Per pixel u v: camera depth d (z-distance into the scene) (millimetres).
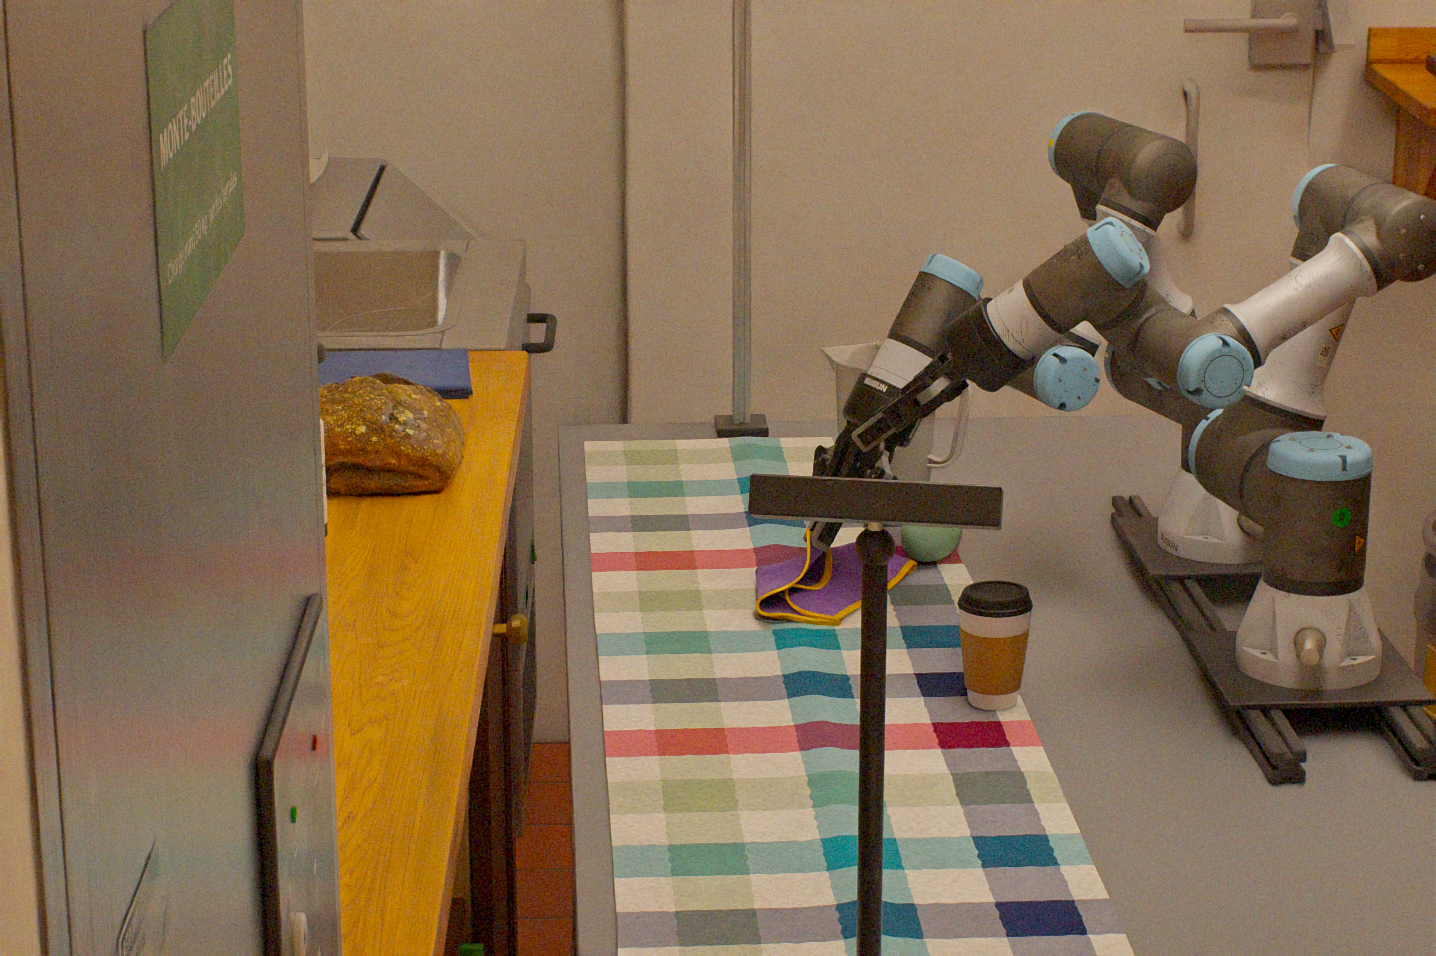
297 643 1315
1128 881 2309
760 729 2601
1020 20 4090
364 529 2557
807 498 2005
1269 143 4149
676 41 4088
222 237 1108
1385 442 4351
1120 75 4116
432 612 2356
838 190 4155
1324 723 2622
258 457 1206
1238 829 2404
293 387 1323
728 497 3242
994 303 2654
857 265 4187
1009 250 4185
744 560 3038
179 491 1008
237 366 1148
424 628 2321
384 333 3199
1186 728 2611
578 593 2951
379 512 2603
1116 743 2578
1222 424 2708
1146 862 2343
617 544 3089
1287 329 2562
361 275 3588
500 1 4132
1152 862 2343
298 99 1349
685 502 3226
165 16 983
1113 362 3054
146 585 942
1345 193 2631
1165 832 2398
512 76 4163
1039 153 4146
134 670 919
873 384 2898
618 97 4175
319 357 2484
